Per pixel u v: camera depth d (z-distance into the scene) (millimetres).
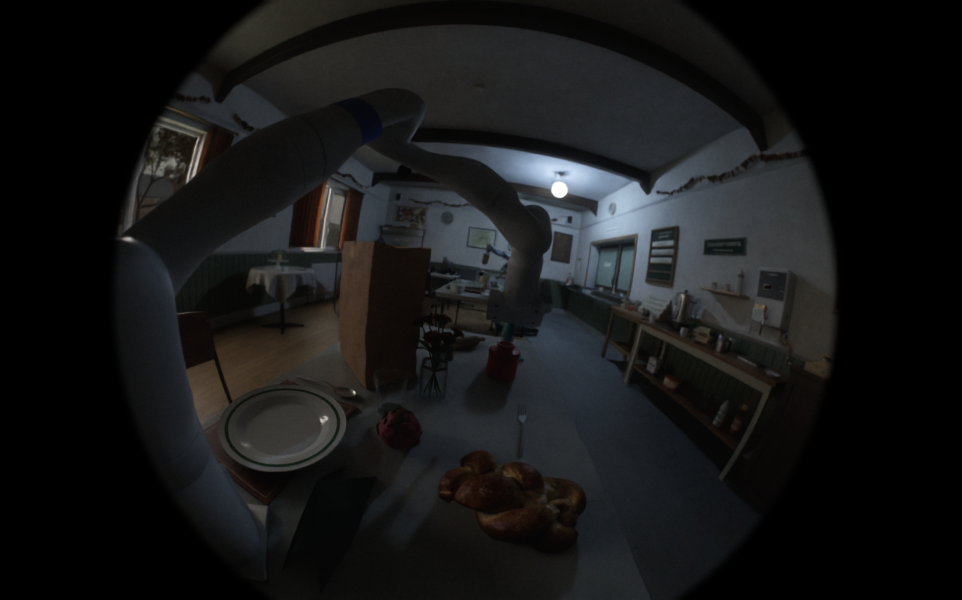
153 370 60
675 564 388
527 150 3069
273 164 143
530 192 5174
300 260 3473
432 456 377
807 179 486
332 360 651
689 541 473
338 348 743
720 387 1419
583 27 839
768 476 457
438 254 6708
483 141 3041
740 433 911
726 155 1351
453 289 2429
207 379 1079
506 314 586
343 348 678
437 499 282
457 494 260
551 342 3837
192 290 1483
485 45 1337
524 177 4716
